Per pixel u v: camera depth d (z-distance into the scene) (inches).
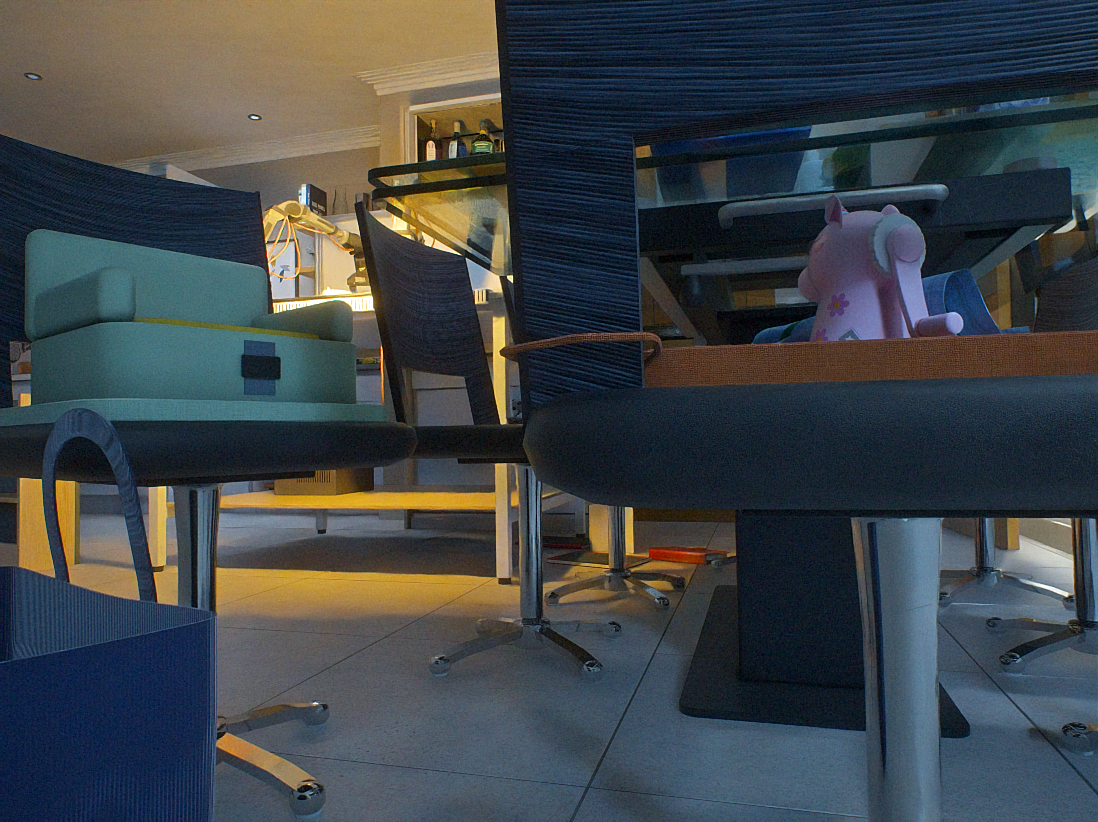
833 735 43.50
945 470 12.91
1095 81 12.37
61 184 45.21
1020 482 12.73
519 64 15.15
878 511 17.16
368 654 61.55
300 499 107.50
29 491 104.90
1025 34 12.00
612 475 14.16
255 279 47.03
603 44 14.22
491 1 138.76
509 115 15.45
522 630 59.31
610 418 14.08
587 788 37.60
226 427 32.47
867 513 17.21
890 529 20.12
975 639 62.83
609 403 14.23
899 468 13.04
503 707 48.94
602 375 15.44
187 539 38.97
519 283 16.01
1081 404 12.45
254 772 36.61
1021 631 65.05
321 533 141.71
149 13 140.70
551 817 34.70
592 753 41.62
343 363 39.92
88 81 166.65
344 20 144.20
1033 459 12.59
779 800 35.93
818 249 20.14
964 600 77.21
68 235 39.33
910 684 20.03
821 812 34.82
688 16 13.46
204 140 200.32
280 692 52.62
